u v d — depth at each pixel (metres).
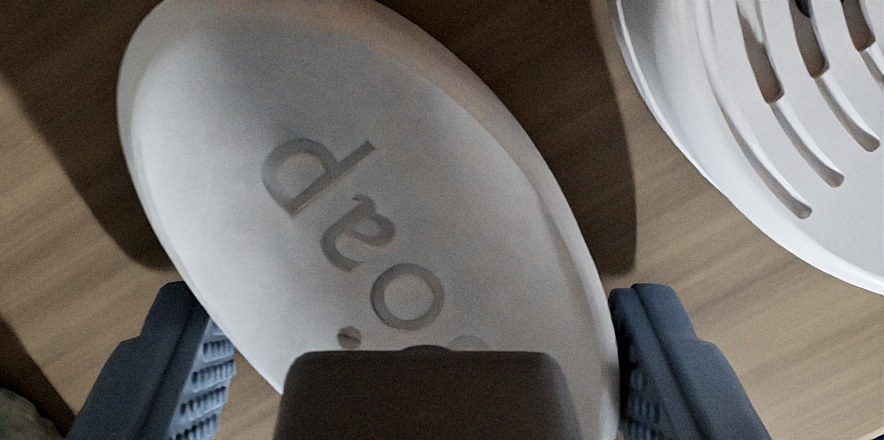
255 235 0.142
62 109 0.160
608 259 0.173
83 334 0.178
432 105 0.135
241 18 0.124
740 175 0.130
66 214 0.168
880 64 0.125
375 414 0.083
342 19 0.128
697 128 0.129
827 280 0.176
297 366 0.090
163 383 0.136
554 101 0.161
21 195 0.166
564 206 0.145
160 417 0.129
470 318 0.149
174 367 0.140
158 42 0.124
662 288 0.164
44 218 0.168
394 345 0.151
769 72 0.127
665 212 0.170
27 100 0.159
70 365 0.180
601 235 0.171
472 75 0.148
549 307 0.147
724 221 0.171
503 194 0.142
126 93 0.129
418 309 0.149
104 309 0.176
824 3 0.121
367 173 0.139
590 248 0.172
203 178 0.136
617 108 0.162
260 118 0.133
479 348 0.151
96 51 0.156
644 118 0.163
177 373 0.138
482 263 0.146
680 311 0.157
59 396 0.183
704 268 0.174
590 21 0.156
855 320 0.180
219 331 0.157
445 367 0.089
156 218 0.139
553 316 0.148
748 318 0.179
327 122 0.134
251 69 0.128
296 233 0.143
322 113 0.134
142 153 0.133
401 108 0.135
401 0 0.154
